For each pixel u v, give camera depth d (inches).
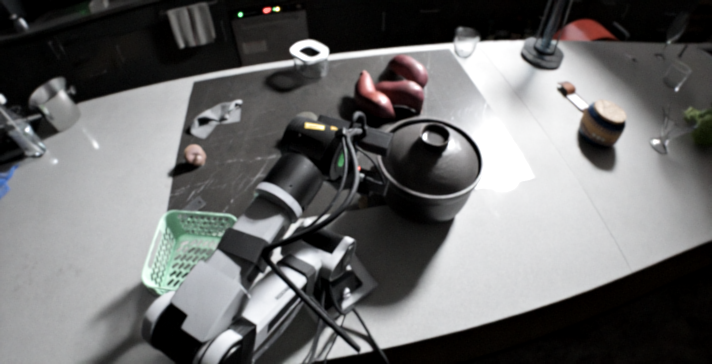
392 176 26.08
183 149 35.66
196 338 11.06
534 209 30.21
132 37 72.41
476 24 89.73
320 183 15.25
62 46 68.14
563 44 49.49
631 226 28.58
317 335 18.99
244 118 38.46
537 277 26.10
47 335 22.69
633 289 56.67
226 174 33.34
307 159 15.01
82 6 69.08
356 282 25.82
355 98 37.82
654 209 29.65
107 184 32.87
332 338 23.76
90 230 29.30
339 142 15.25
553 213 29.87
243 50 82.61
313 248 20.75
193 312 11.23
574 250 27.41
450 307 24.96
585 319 56.37
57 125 37.65
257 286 16.97
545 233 28.60
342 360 48.39
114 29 69.50
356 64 44.71
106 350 22.45
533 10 88.17
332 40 85.50
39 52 67.19
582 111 38.71
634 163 33.59
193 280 11.96
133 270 26.87
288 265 18.75
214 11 73.18
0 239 28.35
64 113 37.33
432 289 25.91
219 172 33.52
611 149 34.93
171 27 73.39
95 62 74.15
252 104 39.99
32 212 30.58
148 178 33.26
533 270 26.50
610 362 54.19
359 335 23.87
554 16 40.13
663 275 57.62
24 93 73.66
